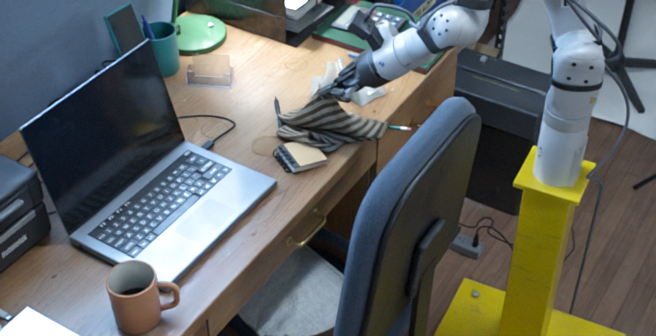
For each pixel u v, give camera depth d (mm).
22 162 1857
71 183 1654
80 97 1644
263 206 1751
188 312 1553
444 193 1617
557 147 1858
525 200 1973
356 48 2140
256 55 2143
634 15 3531
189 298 1577
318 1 2177
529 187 1923
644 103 3225
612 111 3187
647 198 2869
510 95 2603
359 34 1704
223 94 2027
